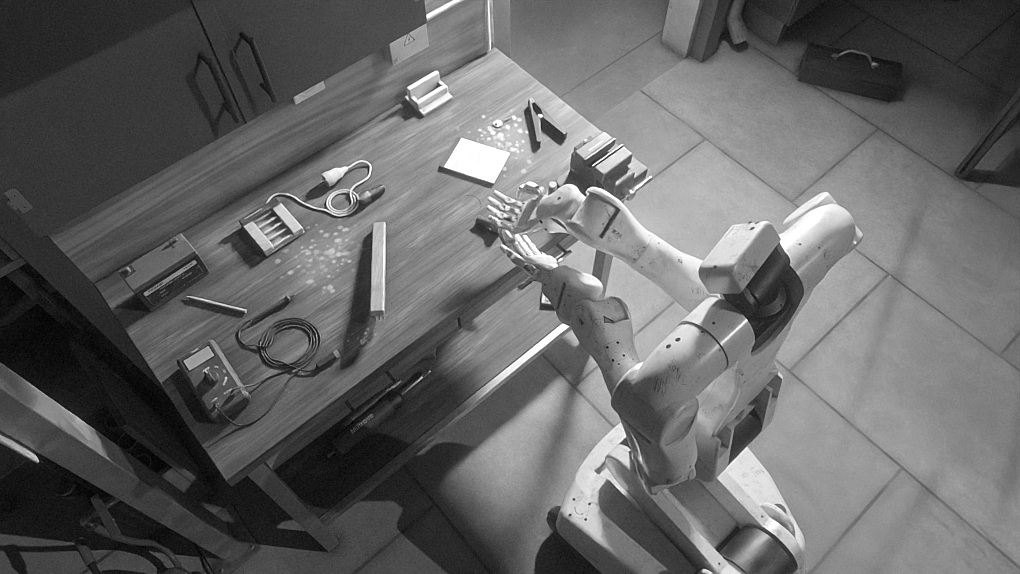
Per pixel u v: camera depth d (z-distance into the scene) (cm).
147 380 250.8
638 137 309.4
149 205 162.5
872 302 266.9
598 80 327.5
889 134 310.3
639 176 183.4
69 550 221.4
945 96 322.1
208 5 111.8
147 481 166.8
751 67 331.8
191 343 158.1
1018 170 299.8
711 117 315.5
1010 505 228.4
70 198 117.9
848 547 221.8
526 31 344.7
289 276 167.1
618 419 243.3
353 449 217.5
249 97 128.4
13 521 226.0
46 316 244.5
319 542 208.9
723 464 144.4
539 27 346.2
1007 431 241.0
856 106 318.9
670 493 192.8
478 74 201.7
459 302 163.5
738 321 110.0
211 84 121.8
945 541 222.7
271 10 120.3
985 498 229.5
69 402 228.3
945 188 294.8
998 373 252.0
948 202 291.1
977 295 268.5
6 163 107.0
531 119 192.4
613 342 138.6
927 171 299.5
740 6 319.3
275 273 167.5
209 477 233.2
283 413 149.7
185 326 160.3
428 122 192.2
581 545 193.5
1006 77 328.3
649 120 314.6
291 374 154.2
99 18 102.4
